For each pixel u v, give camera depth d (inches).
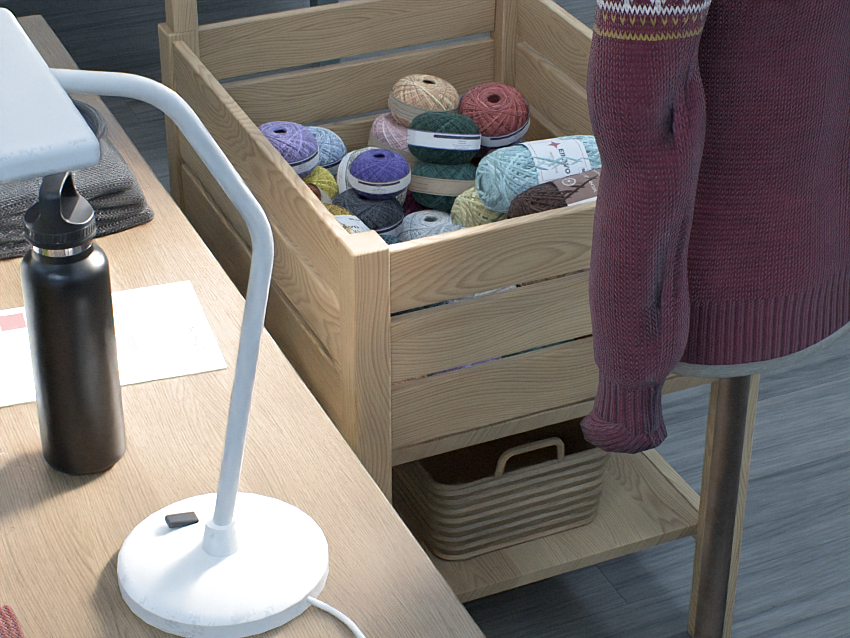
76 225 59.48
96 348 61.61
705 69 53.51
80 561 60.15
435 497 93.30
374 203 95.77
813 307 58.17
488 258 82.39
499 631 102.36
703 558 69.26
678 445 117.45
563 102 104.56
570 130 104.49
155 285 75.13
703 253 56.36
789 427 119.20
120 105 160.08
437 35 107.15
